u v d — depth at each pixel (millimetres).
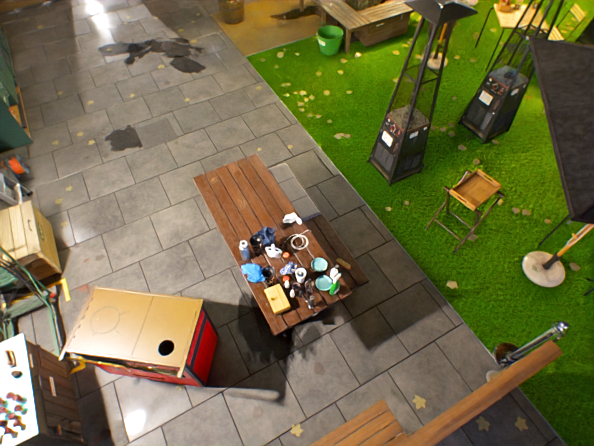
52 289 4280
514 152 5423
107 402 3613
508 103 5099
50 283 4322
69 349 3051
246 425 3493
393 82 6359
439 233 4654
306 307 3328
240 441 3421
